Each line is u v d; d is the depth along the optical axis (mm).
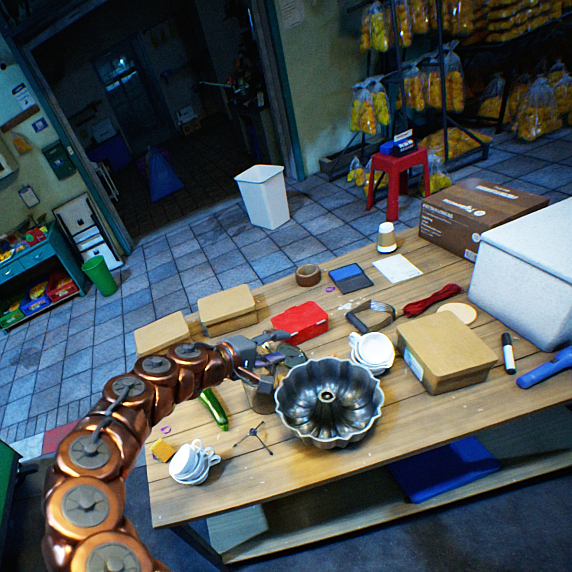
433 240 1087
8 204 3553
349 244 2466
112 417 440
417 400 797
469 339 740
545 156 2131
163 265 3482
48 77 6456
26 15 2414
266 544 1262
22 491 2290
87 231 3731
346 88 2905
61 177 3321
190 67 6475
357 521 1165
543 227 691
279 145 3438
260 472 876
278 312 1223
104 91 6711
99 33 5990
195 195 4435
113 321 3183
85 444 392
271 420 960
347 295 1127
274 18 2487
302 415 917
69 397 2738
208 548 1159
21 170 3320
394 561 1176
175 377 530
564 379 662
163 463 1029
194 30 5952
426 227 1092
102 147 7005
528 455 1027
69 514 333
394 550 1198
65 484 359
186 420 1097
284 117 3112
